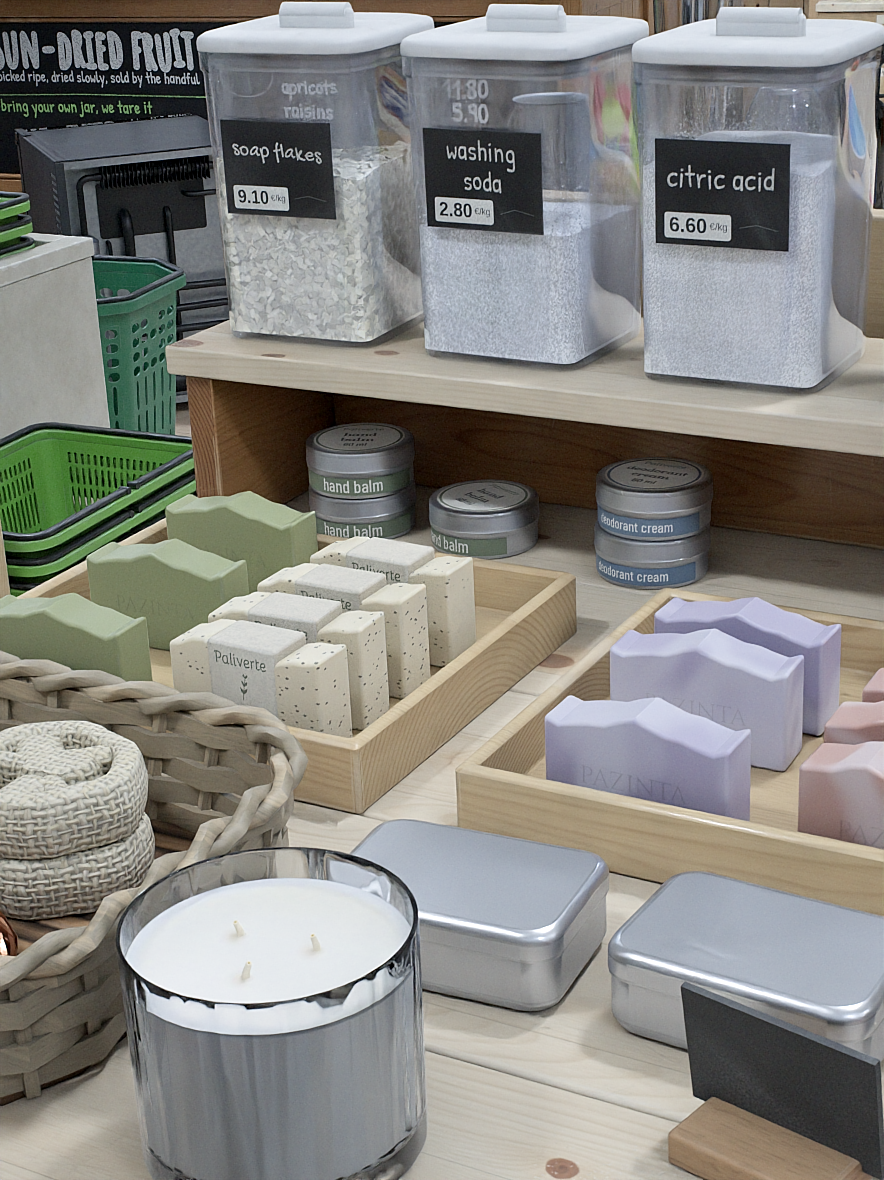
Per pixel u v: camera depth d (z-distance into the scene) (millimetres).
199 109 4774
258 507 1164
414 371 1176
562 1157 702
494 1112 727
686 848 857
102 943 736
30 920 851
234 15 4642
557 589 1096
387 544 1085
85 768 862
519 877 807
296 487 1356
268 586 1053
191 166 4143
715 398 1100
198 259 4259
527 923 774
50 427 3205
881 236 1211
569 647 1109
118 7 4742
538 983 774
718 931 763
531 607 1072
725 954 748
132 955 691
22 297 3244
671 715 883
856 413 1064
